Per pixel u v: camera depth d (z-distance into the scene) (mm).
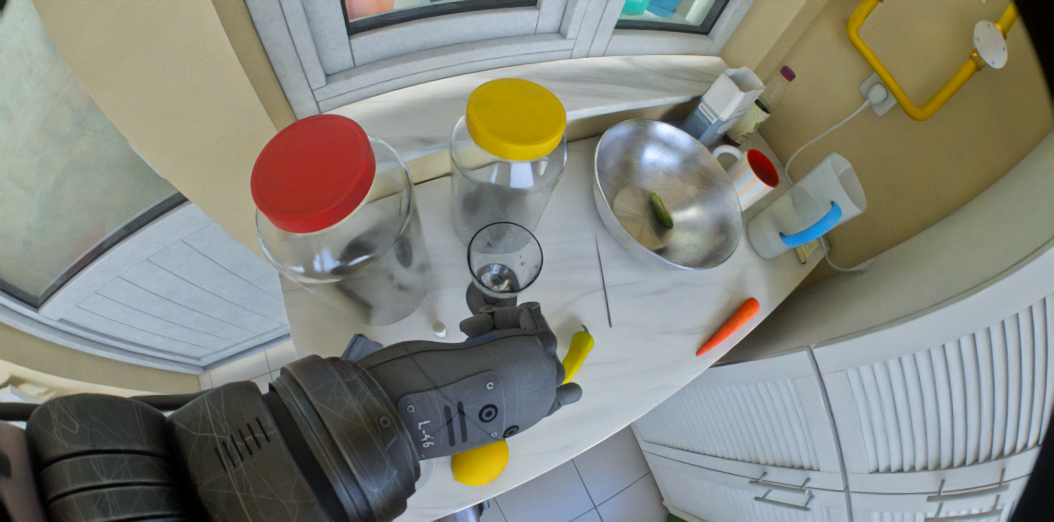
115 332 504
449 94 423
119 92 126
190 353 872
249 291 756
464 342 128
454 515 783
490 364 121
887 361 251
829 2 357
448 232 463
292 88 330
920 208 336
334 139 209
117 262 358
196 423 59
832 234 587
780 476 466
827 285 582
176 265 502
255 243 416
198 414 61
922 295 218
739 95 421
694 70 559
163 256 456
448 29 388
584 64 495
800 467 420
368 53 367
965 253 162
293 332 378
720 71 586
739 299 493
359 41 344
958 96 163
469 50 411
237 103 226
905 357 222
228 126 240
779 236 468
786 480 449
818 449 374
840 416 332
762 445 519
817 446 377
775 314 683
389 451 82
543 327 150
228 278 654
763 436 517
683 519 961
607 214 416
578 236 491
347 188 195
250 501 52
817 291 601
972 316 115
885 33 271
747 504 575
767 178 502
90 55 79
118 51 101
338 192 194
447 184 493
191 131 214
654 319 458
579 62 495
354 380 90
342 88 372
